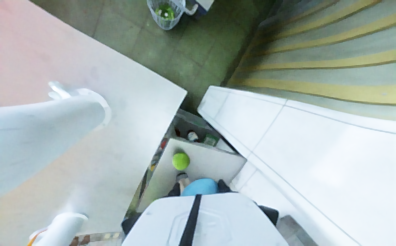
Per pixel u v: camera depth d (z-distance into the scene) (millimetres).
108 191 373
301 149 285
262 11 888
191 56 884
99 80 227
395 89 246
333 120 236
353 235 161
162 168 379
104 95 244
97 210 396
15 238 318
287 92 548
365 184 166
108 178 348
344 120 217
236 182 605
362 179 170
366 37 323
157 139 351
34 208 293
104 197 378
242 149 476
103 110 245
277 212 80
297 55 547
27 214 294
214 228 53
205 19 785
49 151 108
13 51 157
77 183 312
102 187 355
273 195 418
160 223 58
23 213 288
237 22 871
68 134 138
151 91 282
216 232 50
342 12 393
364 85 292
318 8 485
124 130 300
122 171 357
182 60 874
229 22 851
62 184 293
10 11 143
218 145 870
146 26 683
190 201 83
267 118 422
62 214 336
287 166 302
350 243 161
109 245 1145
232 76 1079
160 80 278
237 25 883
